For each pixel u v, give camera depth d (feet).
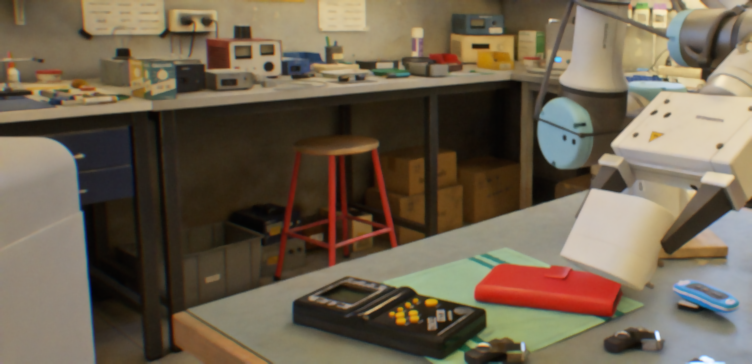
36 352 3.109
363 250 10.403
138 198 6.819
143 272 6.935
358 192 11.363
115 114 6.588
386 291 2.503
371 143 9.090
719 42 2.340
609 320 2.514
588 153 2.906
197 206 9.418
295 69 9.317
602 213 1.853
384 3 11.321
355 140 9.248
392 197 10.622
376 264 2.972
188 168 9.270
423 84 9.220
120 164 6.629
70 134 6.292
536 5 12.822
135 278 7.788
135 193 6.846
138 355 7.209
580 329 2.426
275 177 10.229
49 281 3.188
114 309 8.228
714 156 1.836
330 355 2.207
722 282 2.896
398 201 10.530
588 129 2.880
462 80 9.739
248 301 2.576
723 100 2.033
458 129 12.875
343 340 2.306
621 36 2.918
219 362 2.271
